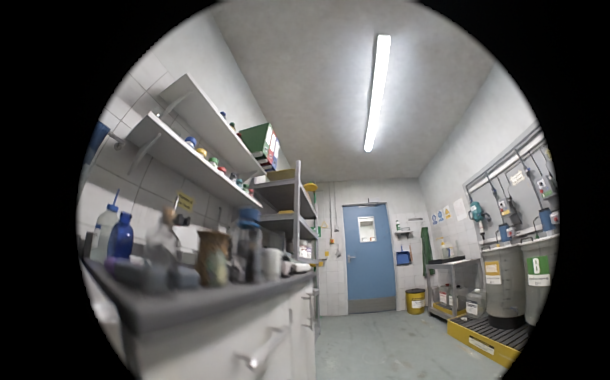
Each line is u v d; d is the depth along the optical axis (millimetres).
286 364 336
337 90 1222
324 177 2883
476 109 972
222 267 225
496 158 900
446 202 1945
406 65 865
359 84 1140
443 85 945
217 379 118
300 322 533
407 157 2208
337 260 2582
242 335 199
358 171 2684
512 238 802
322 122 1639
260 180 1441
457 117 1268
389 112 1434
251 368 147
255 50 768
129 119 260
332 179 2959
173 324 85
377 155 2225
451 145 1600
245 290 217
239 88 959
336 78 1092
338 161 2406
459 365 578
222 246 235
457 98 1027
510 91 482
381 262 2505
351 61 917
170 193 513
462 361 602
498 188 946
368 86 1151
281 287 351
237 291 203
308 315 676
